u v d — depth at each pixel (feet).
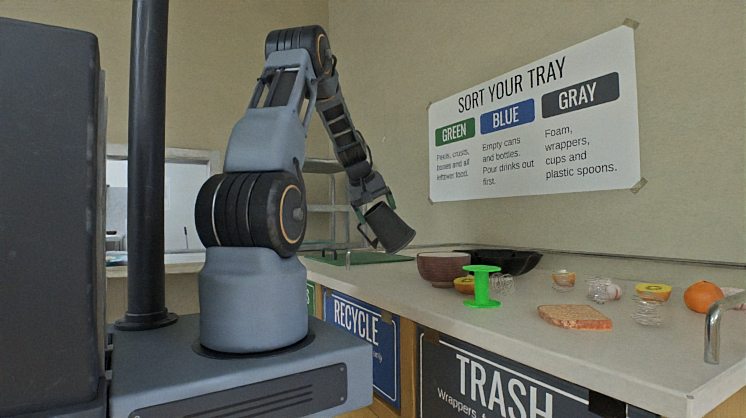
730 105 2.500
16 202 0.951
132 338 1.644
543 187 3.815
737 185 2.473
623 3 3.113
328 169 6.911
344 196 7.886
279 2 8.100
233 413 1.268
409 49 5.865
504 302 2.386
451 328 2.028
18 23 0.952
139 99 1.831
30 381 0.957
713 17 2.567
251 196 1.490
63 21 6.213
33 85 0.973
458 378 2.051
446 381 2.137
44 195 0.986
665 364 1.329
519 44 4.066
